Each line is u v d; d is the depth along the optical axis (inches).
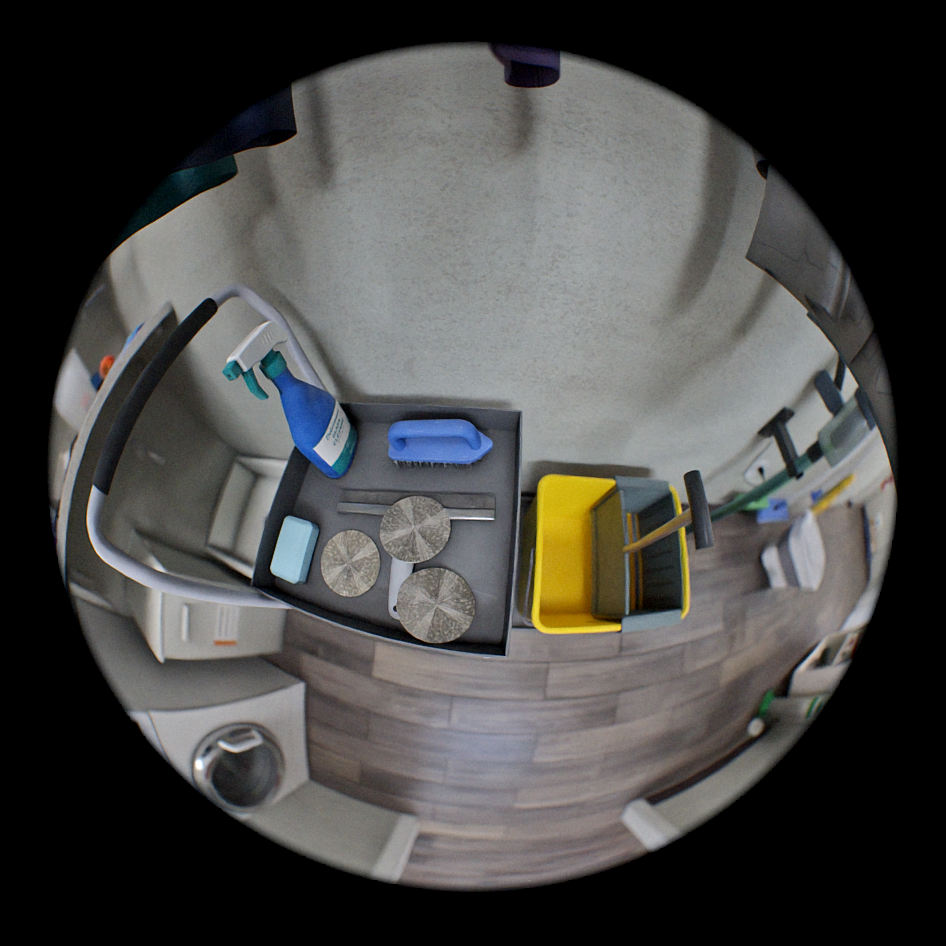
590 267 9.21
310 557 12.98
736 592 27.09
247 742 7.46
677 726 17.41
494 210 7.48
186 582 5.50
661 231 6.22
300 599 12.09
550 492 25.10
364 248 9.20
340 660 27.04
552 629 16.38
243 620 20.53
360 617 11.82
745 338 8.84
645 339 12.03
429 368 16.93
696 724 16.21
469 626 11.68
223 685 12.27
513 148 4.56
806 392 8.58
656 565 21.05
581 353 14.13
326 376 18.07
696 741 13.79
